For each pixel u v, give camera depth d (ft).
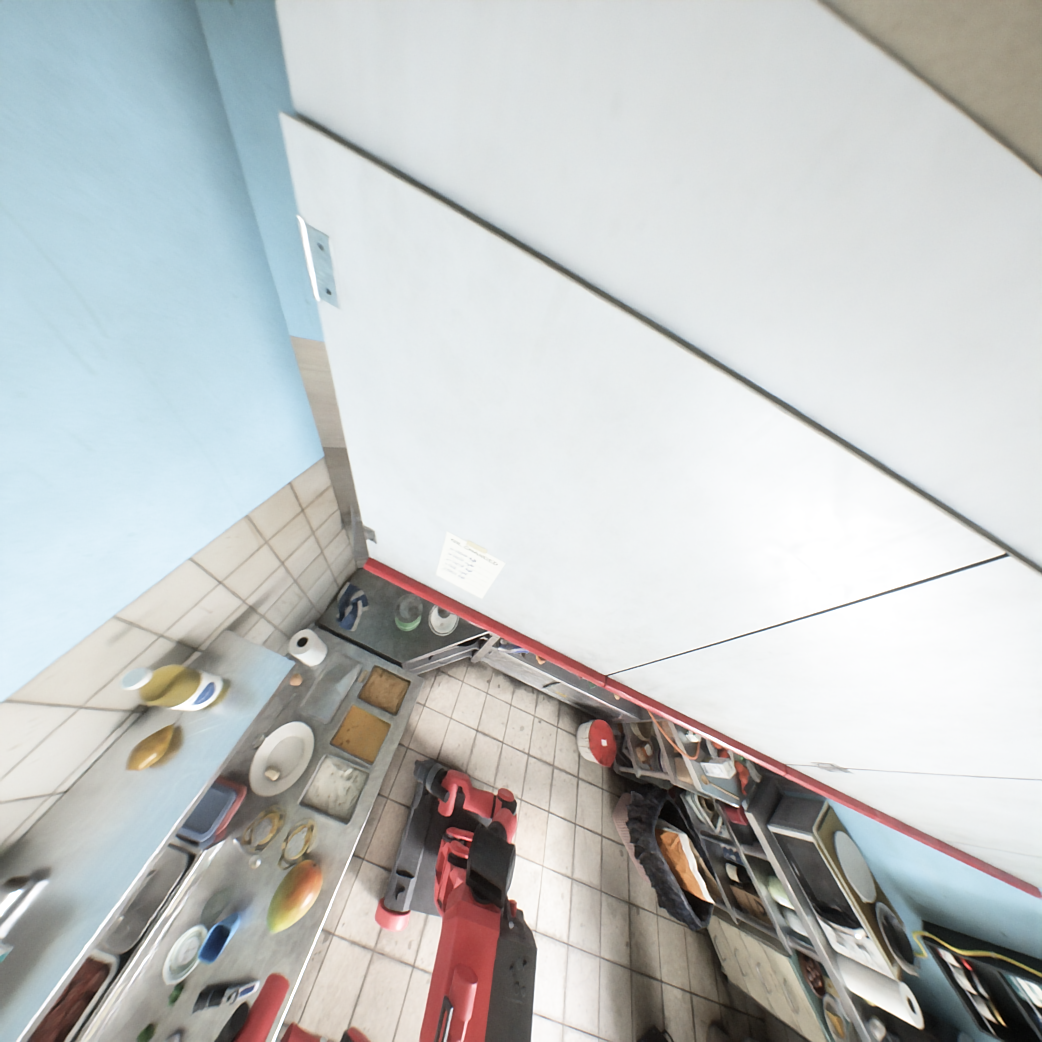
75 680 1.688
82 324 1.210
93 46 0.979
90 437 1.367
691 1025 5.117
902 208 0.536
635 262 0.716
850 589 1.106
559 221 0.710
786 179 0.559
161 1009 2.334
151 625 2.010
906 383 0.702
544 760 6.853
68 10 0.910
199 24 1.181
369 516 1.958
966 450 0.750
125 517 1.626
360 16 0.587
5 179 0.928
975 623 1.027
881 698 1.523
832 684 1.579
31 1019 1.417
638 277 0.734
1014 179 0.476
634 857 6.150
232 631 2.807
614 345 0.803
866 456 0.838
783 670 1.638
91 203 1.111
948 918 3.733
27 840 1.708
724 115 0.533
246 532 2.506
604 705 6.914
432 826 5.139
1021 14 0.326
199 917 2.656
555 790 6.570
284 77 1.355
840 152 0.519
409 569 2.366
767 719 2.159
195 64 1.217
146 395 1.508
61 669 1.601
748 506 1.007
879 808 2.761
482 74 0.591
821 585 1.138
